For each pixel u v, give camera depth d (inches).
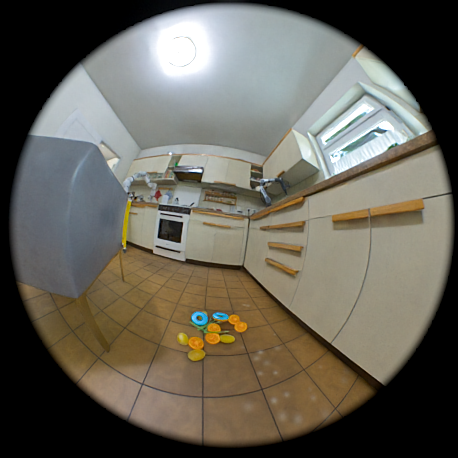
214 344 10.40
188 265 59.32
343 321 4.18
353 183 7.94
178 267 51.50
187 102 33.93
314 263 16.63
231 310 24.11
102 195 6.31
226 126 64.71
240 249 66.15
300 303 15.98
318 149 34.90
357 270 6.20
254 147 89.52
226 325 17.15
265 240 42.81
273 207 38.26
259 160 99.27
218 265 66.10
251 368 4.70
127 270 25.31
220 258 63.93
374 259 3.70
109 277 14.39
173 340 8.57
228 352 8.59
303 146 34.42
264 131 64.24
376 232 4.04
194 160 75.60
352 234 8.68
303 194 22.20
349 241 9.15
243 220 67.65
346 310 4.91
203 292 32.58
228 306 26.15
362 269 5.34
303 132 39.22
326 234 14.95
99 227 6.62
